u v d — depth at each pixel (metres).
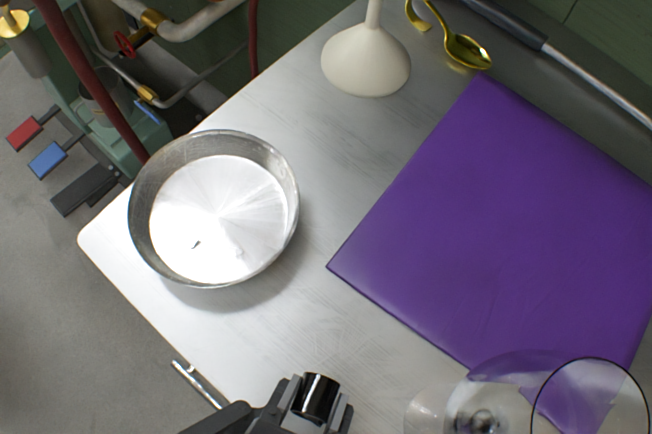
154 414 1.176
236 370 0.385
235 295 0.411
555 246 0.435
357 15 0.550
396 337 0.401
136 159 1.377
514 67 0.529
